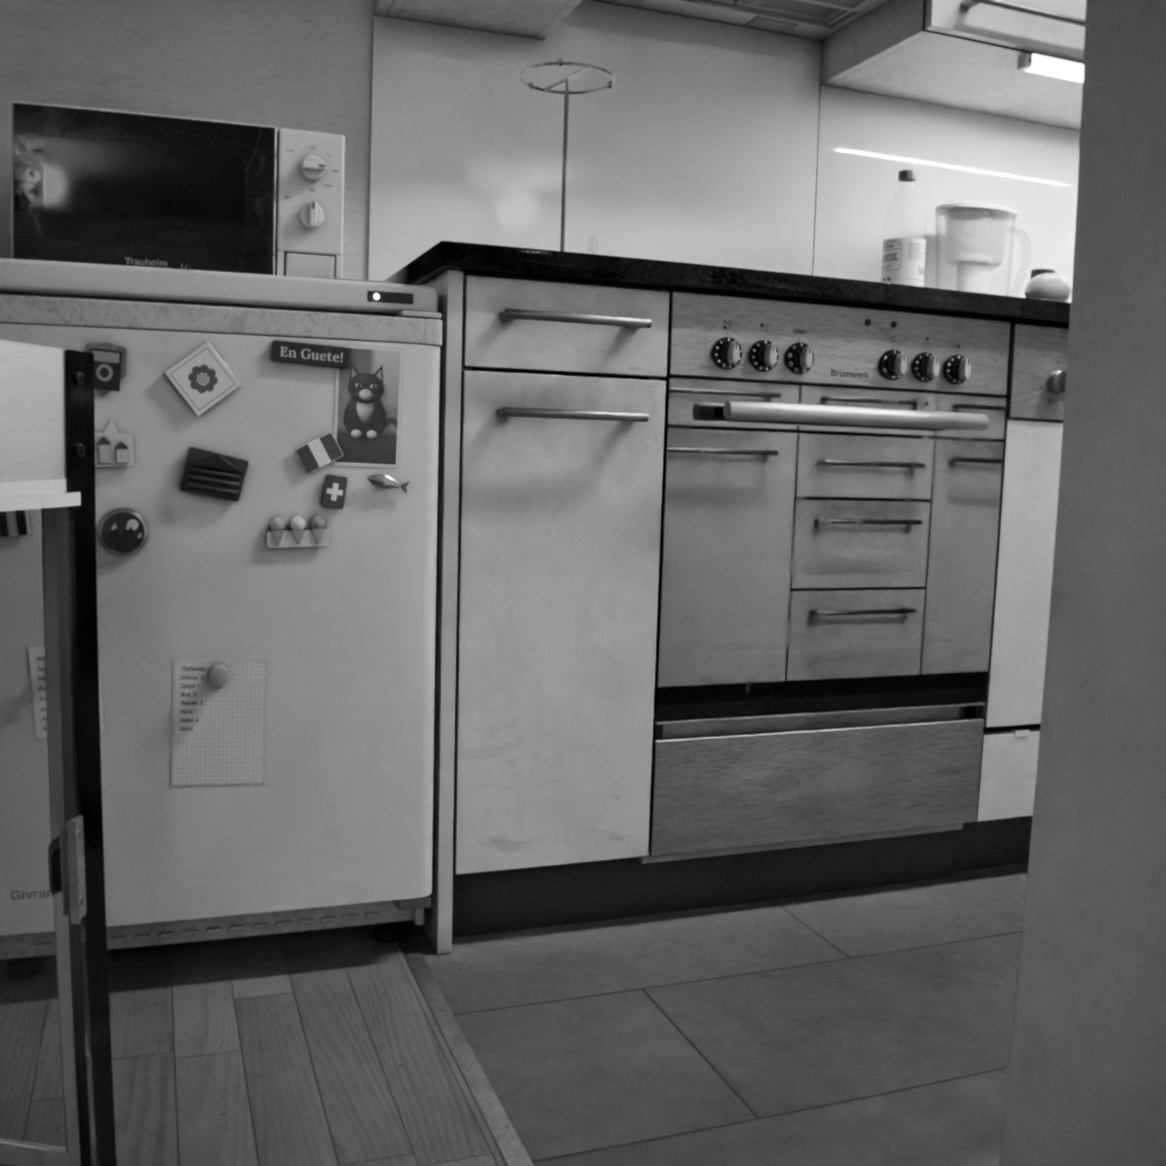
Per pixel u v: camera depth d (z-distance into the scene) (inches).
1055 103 87.08
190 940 56.49
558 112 78.78
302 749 54.39
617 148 80.51
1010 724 69.85
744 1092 46.93
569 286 57.18
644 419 57.70
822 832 66.08
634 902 64.69
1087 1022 16.79
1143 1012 15.79
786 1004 54.78
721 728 64.18
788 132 84.81
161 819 52.54
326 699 54.50
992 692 69.08
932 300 63.51
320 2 72.91
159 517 51.00
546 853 60.36
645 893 64.86
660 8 79.90
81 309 48.87
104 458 49.57
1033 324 68.64
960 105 88.86
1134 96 15.73
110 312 49.28
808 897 68.38
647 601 60.62
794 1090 47.15
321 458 52.88
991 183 91.38
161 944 56.04
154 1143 41.91
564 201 64.07
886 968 58.95
